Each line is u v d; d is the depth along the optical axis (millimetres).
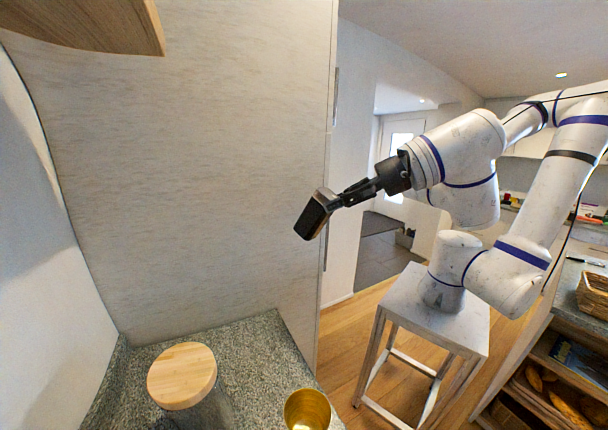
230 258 481
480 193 325
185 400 200
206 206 419
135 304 389
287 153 478
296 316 661
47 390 199
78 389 234
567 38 926
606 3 742
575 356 599
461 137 291
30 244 206
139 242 366
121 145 307
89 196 298
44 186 236
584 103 404
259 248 515
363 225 3859
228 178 426
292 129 466
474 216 355
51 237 240
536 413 618
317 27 417
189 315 465
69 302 255
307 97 460
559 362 581
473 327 601
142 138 322
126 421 267
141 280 385
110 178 311
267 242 522
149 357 393
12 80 207
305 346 739
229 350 448
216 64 347
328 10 414
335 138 1311
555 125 491
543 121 486
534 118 484
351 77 1233
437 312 680
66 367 224
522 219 493
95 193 303
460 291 665
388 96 2729
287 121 454
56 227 253
